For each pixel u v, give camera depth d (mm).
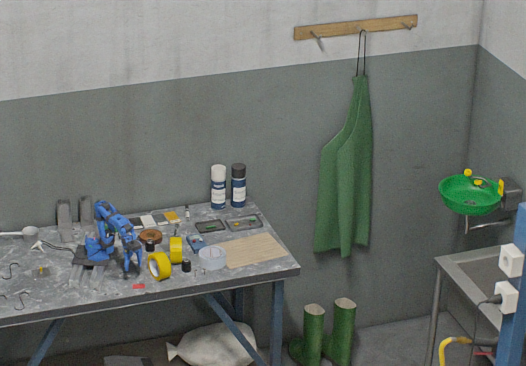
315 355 5831
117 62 5139
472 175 5627
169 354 5498
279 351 5363
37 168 5234
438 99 5788
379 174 5868
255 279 5076
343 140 5605
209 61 5285
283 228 5819
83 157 5287
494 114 5676
